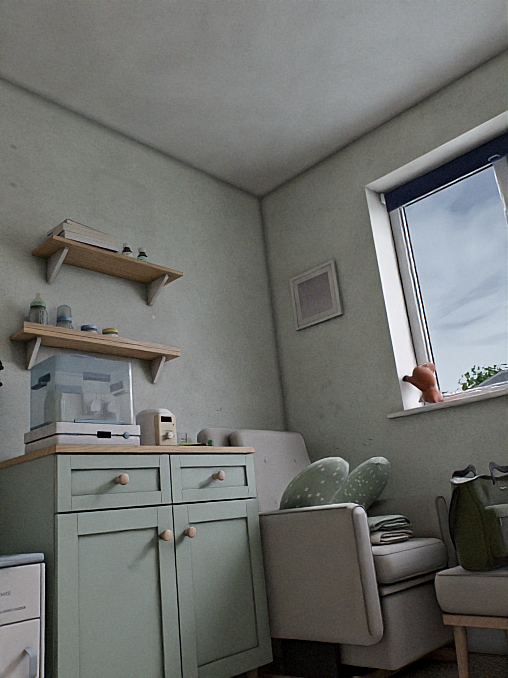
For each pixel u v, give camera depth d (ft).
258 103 8.674
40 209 7.598
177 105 8.540
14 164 7.498
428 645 6.493
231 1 6.911
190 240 9.525
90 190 8.289
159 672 5.500
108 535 5.499
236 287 10.050
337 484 6.964
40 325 6.727
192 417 8.523
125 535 5.628
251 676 6.452
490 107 8.187
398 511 7.809
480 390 8.405
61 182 7.959
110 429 6.053
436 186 9.085
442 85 8.705
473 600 5.724
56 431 5.615
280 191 10.909
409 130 9.081
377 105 8.993
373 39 7.702
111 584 5.388
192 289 9.248
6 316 6.857
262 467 8.011
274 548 6.768
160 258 8.924
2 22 6.879
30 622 4.746
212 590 6.201
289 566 6.579
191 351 8.867
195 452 6.488
